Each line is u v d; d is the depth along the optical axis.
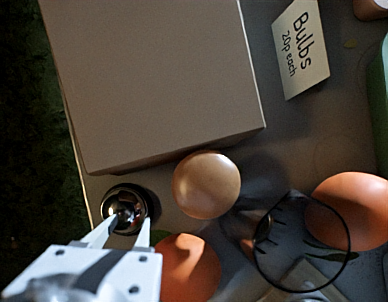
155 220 0.374
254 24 0.346
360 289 0.375
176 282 0.272
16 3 1.016
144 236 0.217
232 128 0.247
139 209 0.334
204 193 0.250
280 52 0.341
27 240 1.103
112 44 0.243
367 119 0.353
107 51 0.244
